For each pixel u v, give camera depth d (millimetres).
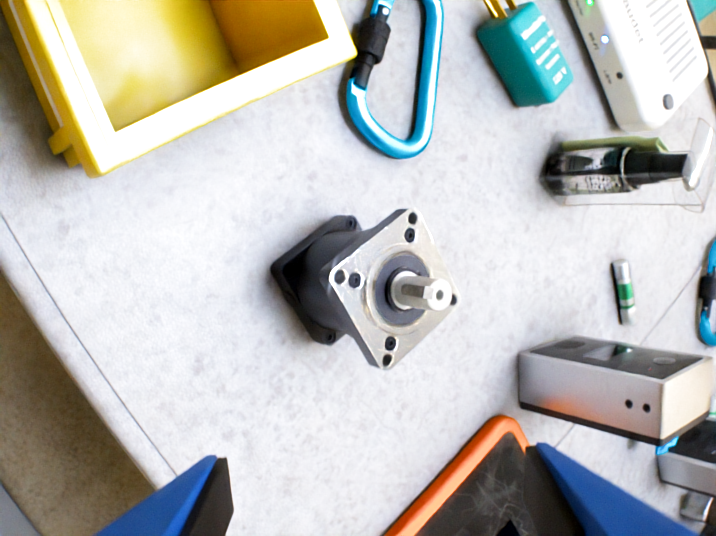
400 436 399
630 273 506
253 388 340
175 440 316
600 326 508
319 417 365
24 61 254
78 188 282
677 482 573
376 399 386
